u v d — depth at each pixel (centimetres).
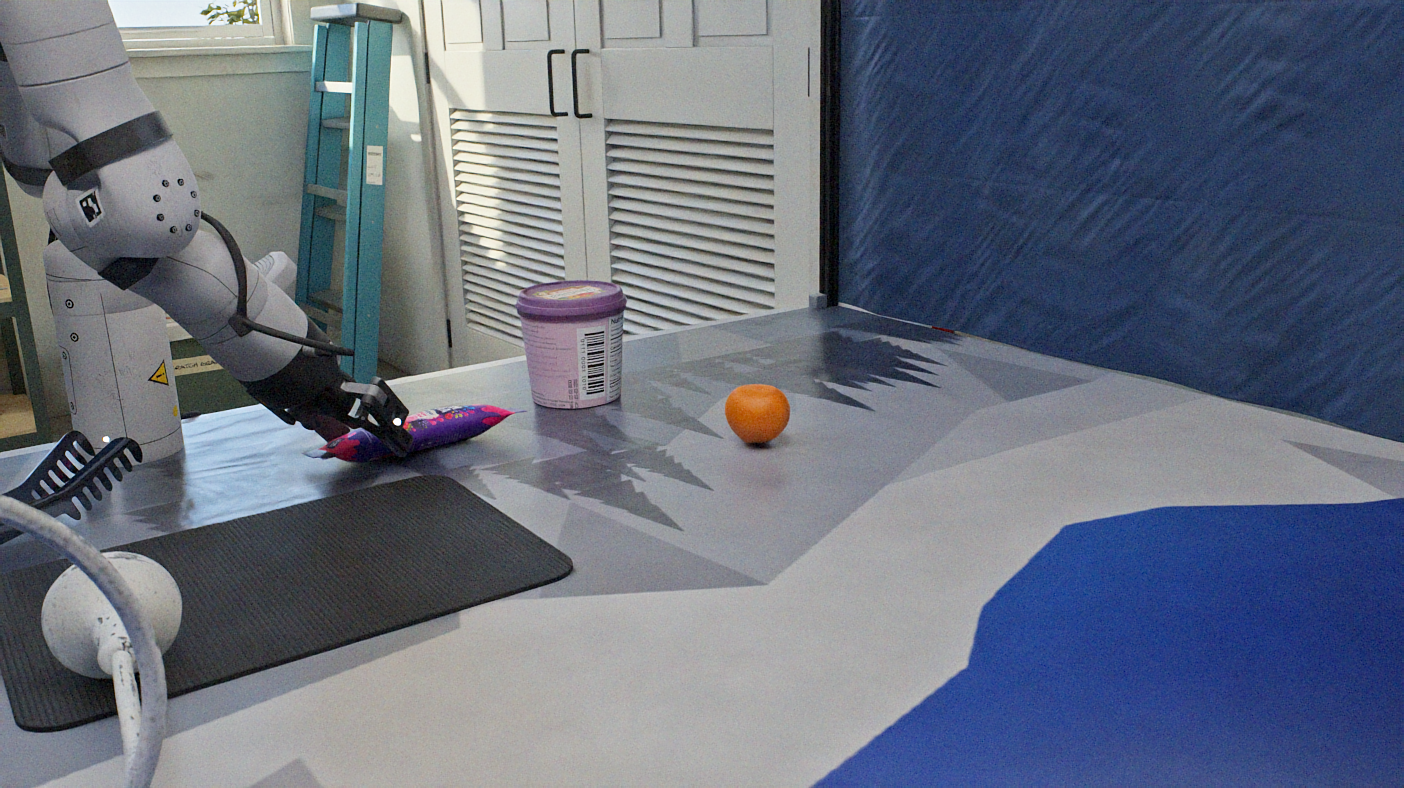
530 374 123.7
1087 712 65.7
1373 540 86.5
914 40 146.0
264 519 94.5
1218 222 117.9
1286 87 109.8
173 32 378.6
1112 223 127.9
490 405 113.9
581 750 63.4
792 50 227.5
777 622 76.7
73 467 100.5
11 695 69.3
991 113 138.9
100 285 103.8
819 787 59.7
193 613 79.0
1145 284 126.5
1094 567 83.3
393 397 100.4
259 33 394.2
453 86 344.8
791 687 69.0
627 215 286.6
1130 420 114.3
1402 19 100.4
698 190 261.0
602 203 292.0
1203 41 116.2
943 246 148.9
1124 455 105.0
